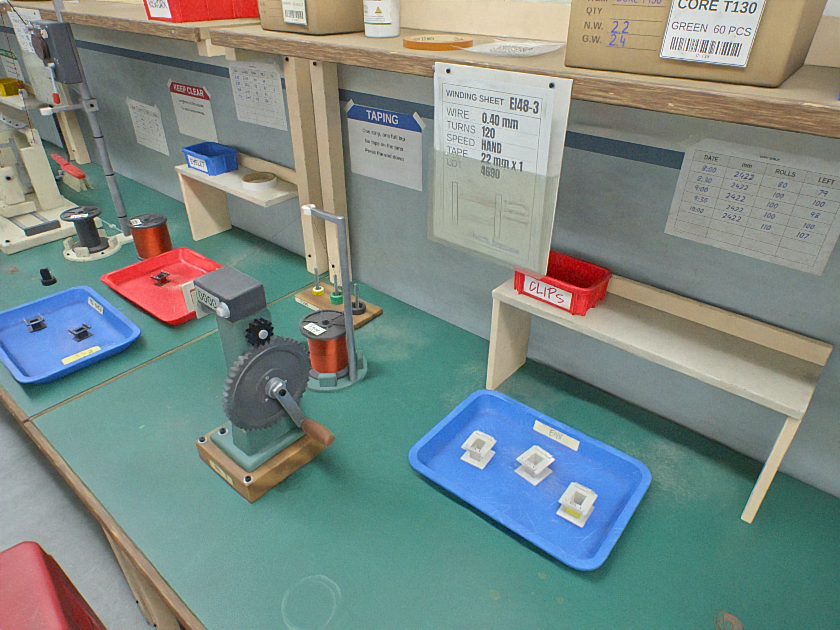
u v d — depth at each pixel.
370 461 0.902
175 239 1.618
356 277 1.429
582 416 0.992
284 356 0.789
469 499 0.802
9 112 2.392
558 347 1.093
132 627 1.424
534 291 0.905
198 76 1.525
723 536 0.786
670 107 0.536
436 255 1.209
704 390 0.928
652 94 0.541
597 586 0.723
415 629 0.676
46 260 1.504
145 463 0.898
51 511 1.723
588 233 0.950
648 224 0.876
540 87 0.609
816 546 0.772
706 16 0.523
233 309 0.705
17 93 2.283
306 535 0.786
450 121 0.690
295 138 1.265
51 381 1.072
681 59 0.551
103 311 1.254
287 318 1.262
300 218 1.484
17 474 1.847
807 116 0.470
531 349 1.141
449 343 1.180
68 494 1.778
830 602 0.705
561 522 0.802
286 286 1.386
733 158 0.760
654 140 0.819
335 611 0.694
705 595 0.713
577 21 0.597
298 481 0.868
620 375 1.025
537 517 0.809
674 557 0.758
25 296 1.343
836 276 0.739
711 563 0.750
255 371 0.757
